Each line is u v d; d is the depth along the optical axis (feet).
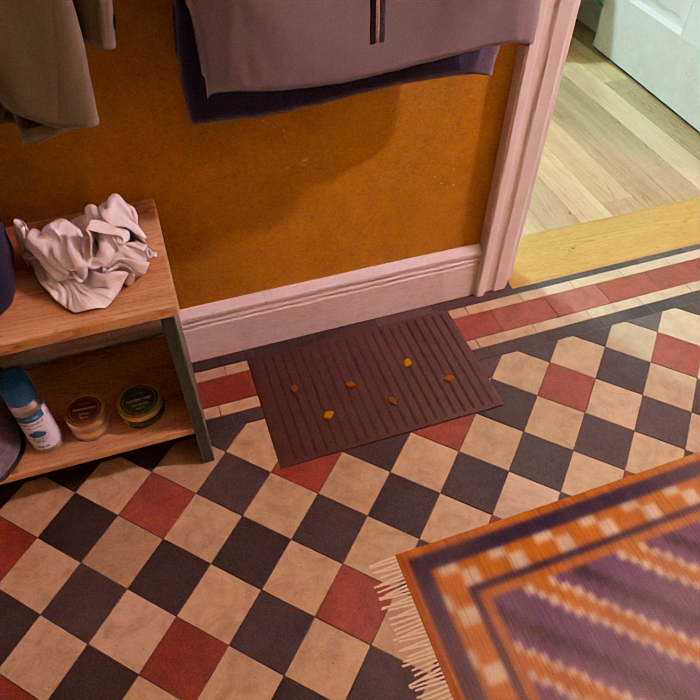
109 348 4.468
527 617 3.606
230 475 4.208
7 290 3.020
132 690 3.350
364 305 5.000
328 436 4.394
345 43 2.860
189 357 4.449
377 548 3.889
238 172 3.863
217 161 3.764
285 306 4.747
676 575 3.764
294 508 4.058
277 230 4.276
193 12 2.640
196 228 4.054
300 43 2.787
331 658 3.472
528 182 4.597
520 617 3.606
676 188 6.370
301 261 4.542
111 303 3.152
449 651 3.484
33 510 4.024
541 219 6.008
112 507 4.047
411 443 4.382
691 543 3.896
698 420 4.521
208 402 4.592
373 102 3.817
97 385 4.194
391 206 4.446
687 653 3.472
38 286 3.228
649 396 4.658
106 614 3.609
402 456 4.315
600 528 3.963
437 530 3.968
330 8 2.732
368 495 4.123
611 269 5.559
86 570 3.776
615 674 3.404
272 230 4.262
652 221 5.995
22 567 3.779
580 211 6.095
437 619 3.597
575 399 4.636
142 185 3.716
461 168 4.403
